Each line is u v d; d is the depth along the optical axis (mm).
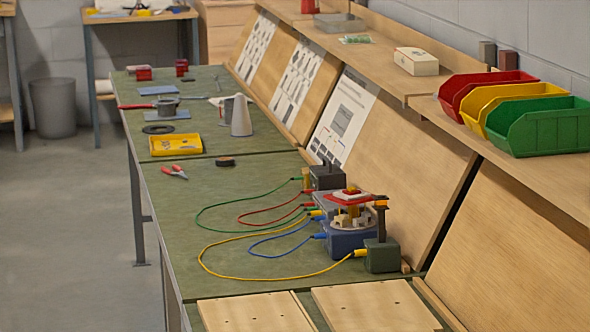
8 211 6653
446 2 3045
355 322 2479
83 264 5749
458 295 2548
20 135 7971
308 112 4096
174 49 8696
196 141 4134
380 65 3034
